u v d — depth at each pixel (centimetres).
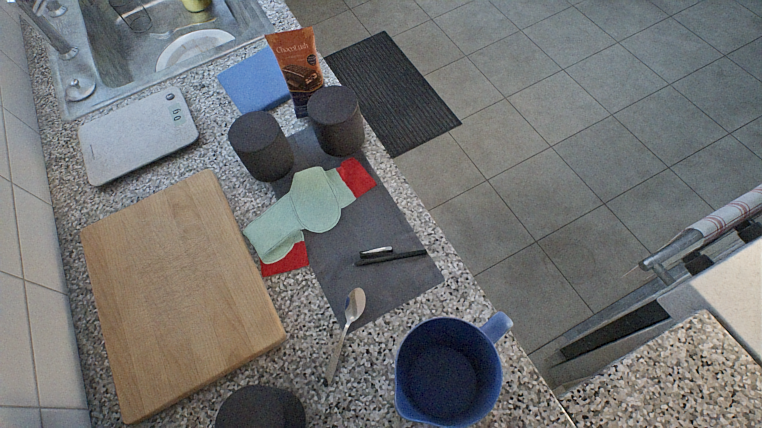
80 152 84.8
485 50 210.8
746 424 53.9
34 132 86.2
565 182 173.4
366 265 68.2
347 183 75.2
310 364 62.1
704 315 60.3
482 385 54.6
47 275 68.1
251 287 66.1
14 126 80.5
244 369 62.7
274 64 89.2
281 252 70.2
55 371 59.6
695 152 174.2
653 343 59.2
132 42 123.2
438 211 172.7
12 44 96.2
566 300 151.9
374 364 61.3
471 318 63.0
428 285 65.8
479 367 55.9
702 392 55.9
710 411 54.9
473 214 170.6
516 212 169.3
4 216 65.5
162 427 60.1
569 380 125.3
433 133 190.1
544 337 146.9
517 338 147.5
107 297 67.5
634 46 203.1
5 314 56.3
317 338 63.7
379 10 231.4
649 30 206.9
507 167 179.1
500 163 180.3
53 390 57.6
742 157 171.2
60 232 76.6
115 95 90.9
